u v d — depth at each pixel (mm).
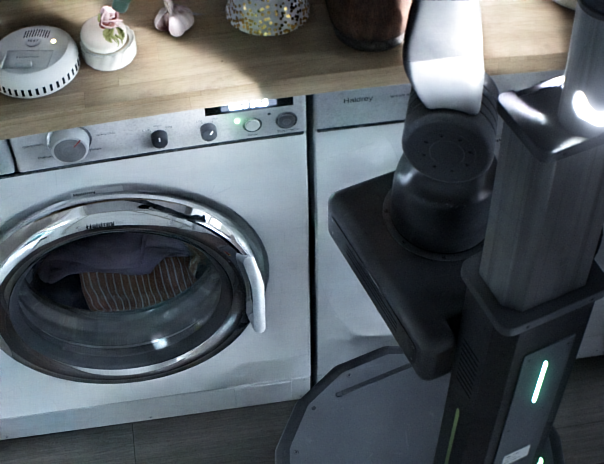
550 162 994
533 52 1434
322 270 1953
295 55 1487
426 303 1376
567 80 953
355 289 2006
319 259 1926
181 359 2078
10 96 1523
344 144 1685
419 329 1360
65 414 2306
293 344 2143
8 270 1816
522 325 1200
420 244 1414
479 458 1475
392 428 1995
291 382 2261
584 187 1049
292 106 1603
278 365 2201
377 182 1496
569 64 938
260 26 1510
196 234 1773
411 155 1298
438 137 1254
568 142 986
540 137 993
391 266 1415
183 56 1517
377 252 1431
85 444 2365
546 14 1476
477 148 1249
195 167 1712
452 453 1529
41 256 1803
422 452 1959
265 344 2136
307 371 2227
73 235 1753
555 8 1481
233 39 1523
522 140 1010
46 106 1500
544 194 1043
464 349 1344
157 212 1735
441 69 1180
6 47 1524
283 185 1759
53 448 2372
